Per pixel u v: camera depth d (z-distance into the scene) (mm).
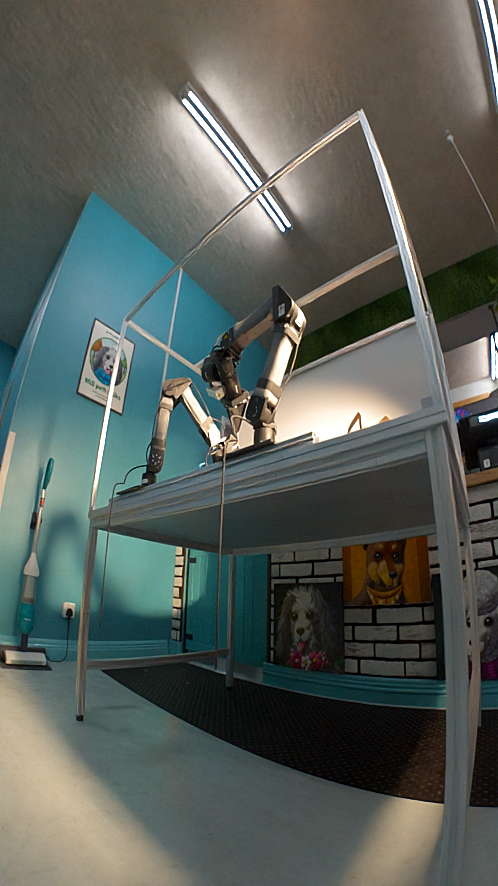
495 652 1162
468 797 357
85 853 428
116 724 1101
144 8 1452
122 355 2705
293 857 508
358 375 1775
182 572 2711
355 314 4013
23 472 1869
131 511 1079
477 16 1309
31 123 1948
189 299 3576
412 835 522
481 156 2194
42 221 2793
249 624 2181
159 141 2315
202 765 898
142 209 2862
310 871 464
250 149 2422
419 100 1939
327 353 4186
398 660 1464
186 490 878
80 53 1609
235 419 1083
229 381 1024
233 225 3076
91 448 2338
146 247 3133
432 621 1413
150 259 3159
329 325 4250
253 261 3466
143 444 2759
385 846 507
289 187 2720
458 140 2133
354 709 1408
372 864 461
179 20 1557
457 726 364
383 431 550
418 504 967
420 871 411
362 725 1208
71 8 1326
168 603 2660
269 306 944
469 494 1447
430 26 1469
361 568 1704
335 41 1681
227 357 1024
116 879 388
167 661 1460
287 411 2056
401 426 530
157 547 2686
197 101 2003
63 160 2306
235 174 2617
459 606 408
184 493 881
